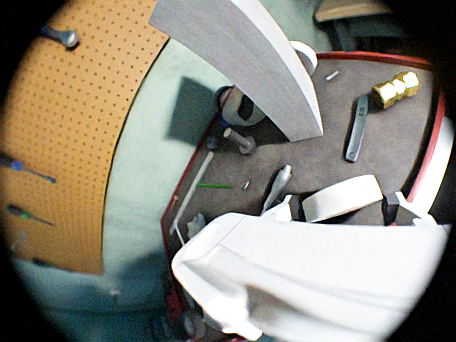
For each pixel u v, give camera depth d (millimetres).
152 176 412
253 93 120
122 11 141
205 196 326
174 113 352
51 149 197
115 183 358
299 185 165
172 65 283
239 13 52
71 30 96
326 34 401
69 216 289
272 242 72
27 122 131
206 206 310
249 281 56
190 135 407
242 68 95
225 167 299
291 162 184
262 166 223
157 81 288
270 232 81
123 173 359
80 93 191
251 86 112
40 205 216
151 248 571
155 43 220
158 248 593
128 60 214
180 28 64
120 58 202
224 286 52
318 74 175
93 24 126
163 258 653
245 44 73
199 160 408
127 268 566
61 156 221
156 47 226
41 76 113
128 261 544
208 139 372
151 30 198
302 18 323
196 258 79
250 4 64
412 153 66
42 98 137
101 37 153
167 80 298
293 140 187
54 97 156
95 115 235
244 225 98
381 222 80
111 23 146
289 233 73
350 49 350
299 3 279
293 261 55
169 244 411
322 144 154
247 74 100
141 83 272
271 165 209
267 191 201
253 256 68
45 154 190
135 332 756
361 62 115
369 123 108
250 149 234
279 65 84
